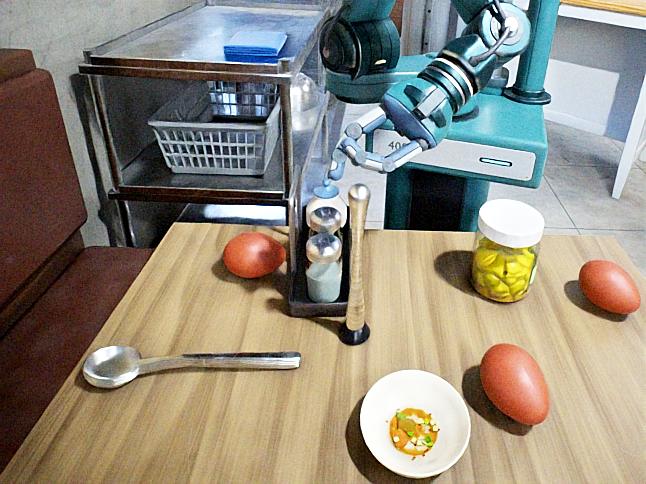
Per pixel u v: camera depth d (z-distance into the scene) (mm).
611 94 2439
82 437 416
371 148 756
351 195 452
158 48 1152
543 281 642
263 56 1141
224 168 1228
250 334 530
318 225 592
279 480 394
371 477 401
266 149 1230
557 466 419
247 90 1675
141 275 604
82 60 1111
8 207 788
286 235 700
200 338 521
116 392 456
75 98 1091
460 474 408
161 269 616
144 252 1046
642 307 608
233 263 583
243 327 538
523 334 555
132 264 1008
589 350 539
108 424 428
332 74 696
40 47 970
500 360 453
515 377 438
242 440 422
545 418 434
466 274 646
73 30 1073
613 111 2458
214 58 1101
